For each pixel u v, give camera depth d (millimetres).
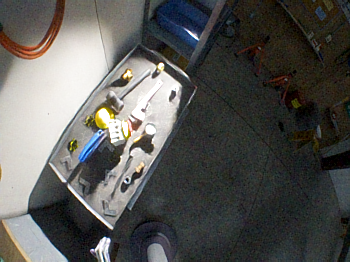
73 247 629
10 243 223
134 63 784
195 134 1702
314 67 1564
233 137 1815
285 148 2044
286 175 1912
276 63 2194
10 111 262
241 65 2231
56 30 270
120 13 557
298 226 1738
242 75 2166
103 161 622
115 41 673
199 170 1605
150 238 1184
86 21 414
